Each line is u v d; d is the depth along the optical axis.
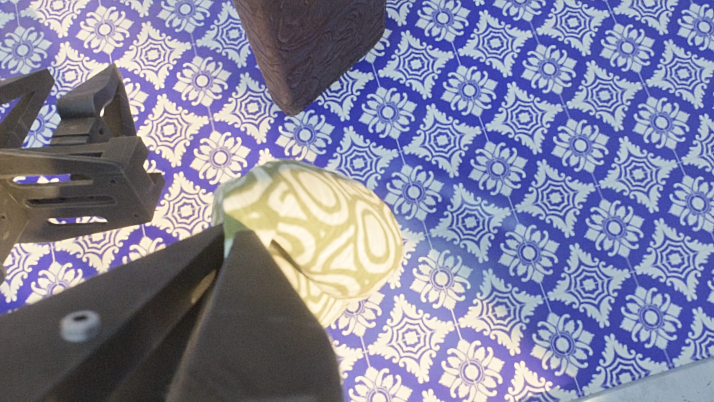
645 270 0.364
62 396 0.061
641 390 0.337
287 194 0.119
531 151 0.385
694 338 0.353
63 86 0.399
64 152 0.244
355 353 0.352
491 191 0.378
